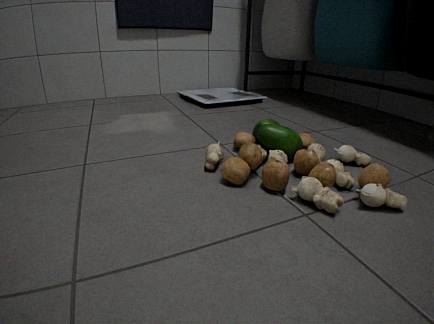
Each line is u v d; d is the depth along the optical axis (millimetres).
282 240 308
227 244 300
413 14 521
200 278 254
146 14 1021
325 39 792
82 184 416
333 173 385
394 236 313
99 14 961
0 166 467
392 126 804
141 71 1123
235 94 1100
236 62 1298
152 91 1179
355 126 782
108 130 683
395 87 937
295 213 359
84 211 349
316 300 231
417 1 502
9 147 560
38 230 306
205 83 1273
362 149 599
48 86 983
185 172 467
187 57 1185
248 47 1167
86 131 673
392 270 262
